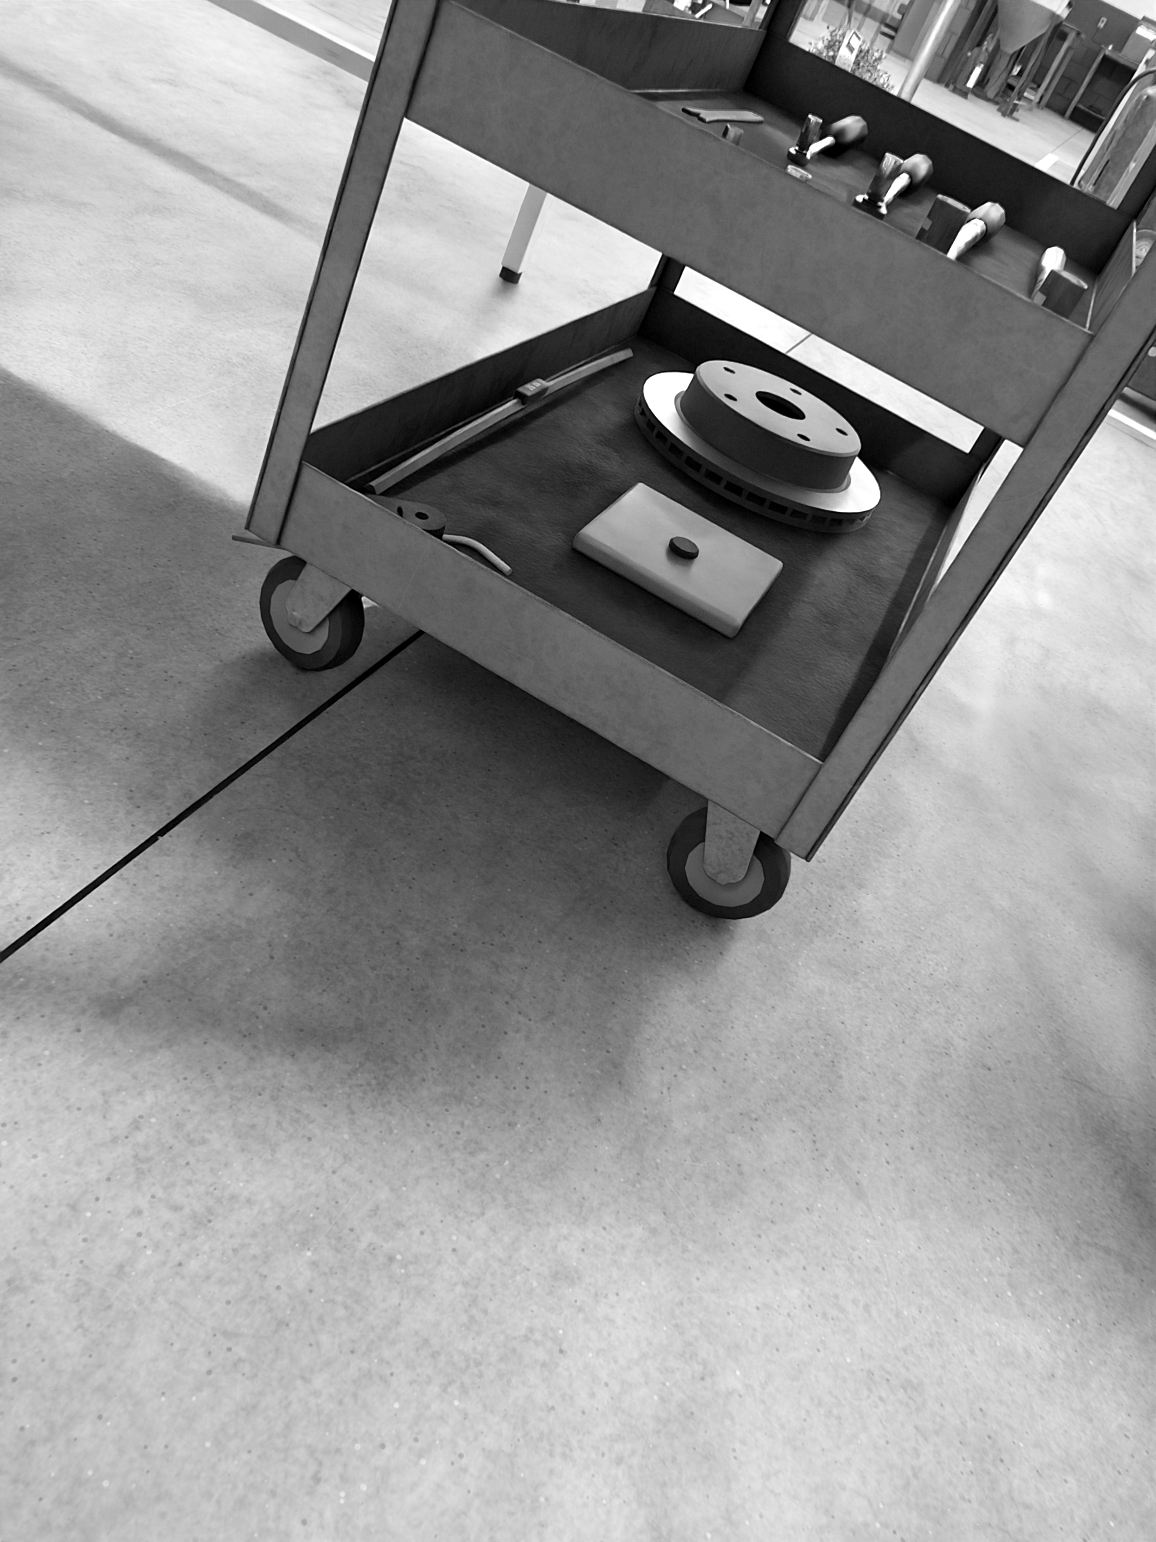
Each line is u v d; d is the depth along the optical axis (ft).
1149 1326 2.940
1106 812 4.870
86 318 4.807
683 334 5.663
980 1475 2.475
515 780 3.621
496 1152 2.636
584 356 5.169
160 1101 2.433
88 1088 2.396
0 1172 2.209
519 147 2.621
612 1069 2.930
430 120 2.664
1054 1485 2.519
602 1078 2.898
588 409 4.795
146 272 5.337
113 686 3.283
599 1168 2.703
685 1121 2.893
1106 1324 2.896
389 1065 2.702
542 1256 2.489
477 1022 2.885
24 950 2.574
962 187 5.000
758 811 3.096
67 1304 2.083
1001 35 36.429
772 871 3.331
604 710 3.133
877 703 2.848
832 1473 2.363
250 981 2.732
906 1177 3.016
